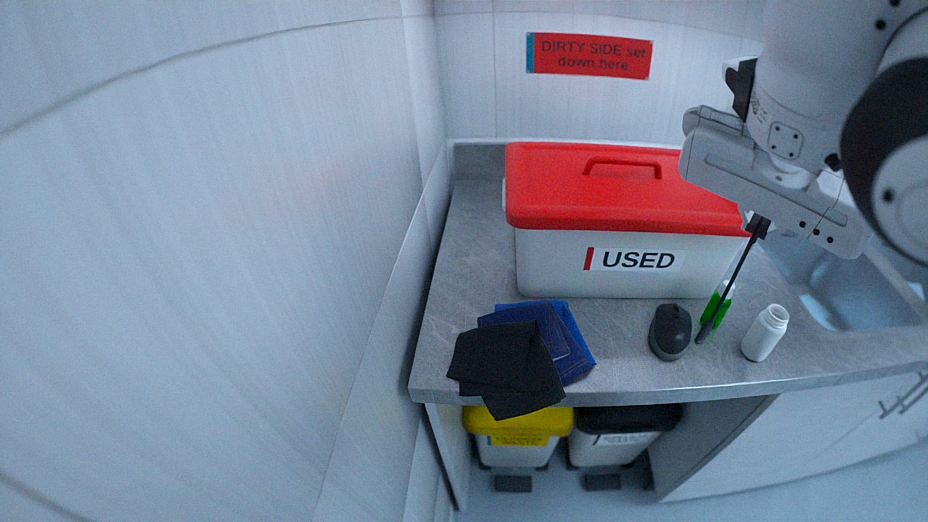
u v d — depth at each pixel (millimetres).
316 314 268
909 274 715
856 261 653
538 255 513
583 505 1074
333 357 296
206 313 152
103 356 93
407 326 543
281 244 219
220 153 155
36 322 67
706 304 542
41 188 67
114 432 93
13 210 58
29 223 64
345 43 284
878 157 86
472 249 687
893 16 83
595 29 657
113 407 95
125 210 103
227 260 167
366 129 356
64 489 67
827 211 219
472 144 857
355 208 341
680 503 1026
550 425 883
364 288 370
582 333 516
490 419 894
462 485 973
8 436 52
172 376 127
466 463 1088
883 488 831
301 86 224
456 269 644
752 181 266
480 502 1112
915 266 690
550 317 511
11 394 55
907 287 520
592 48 684
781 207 256
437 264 658
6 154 52
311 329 260
